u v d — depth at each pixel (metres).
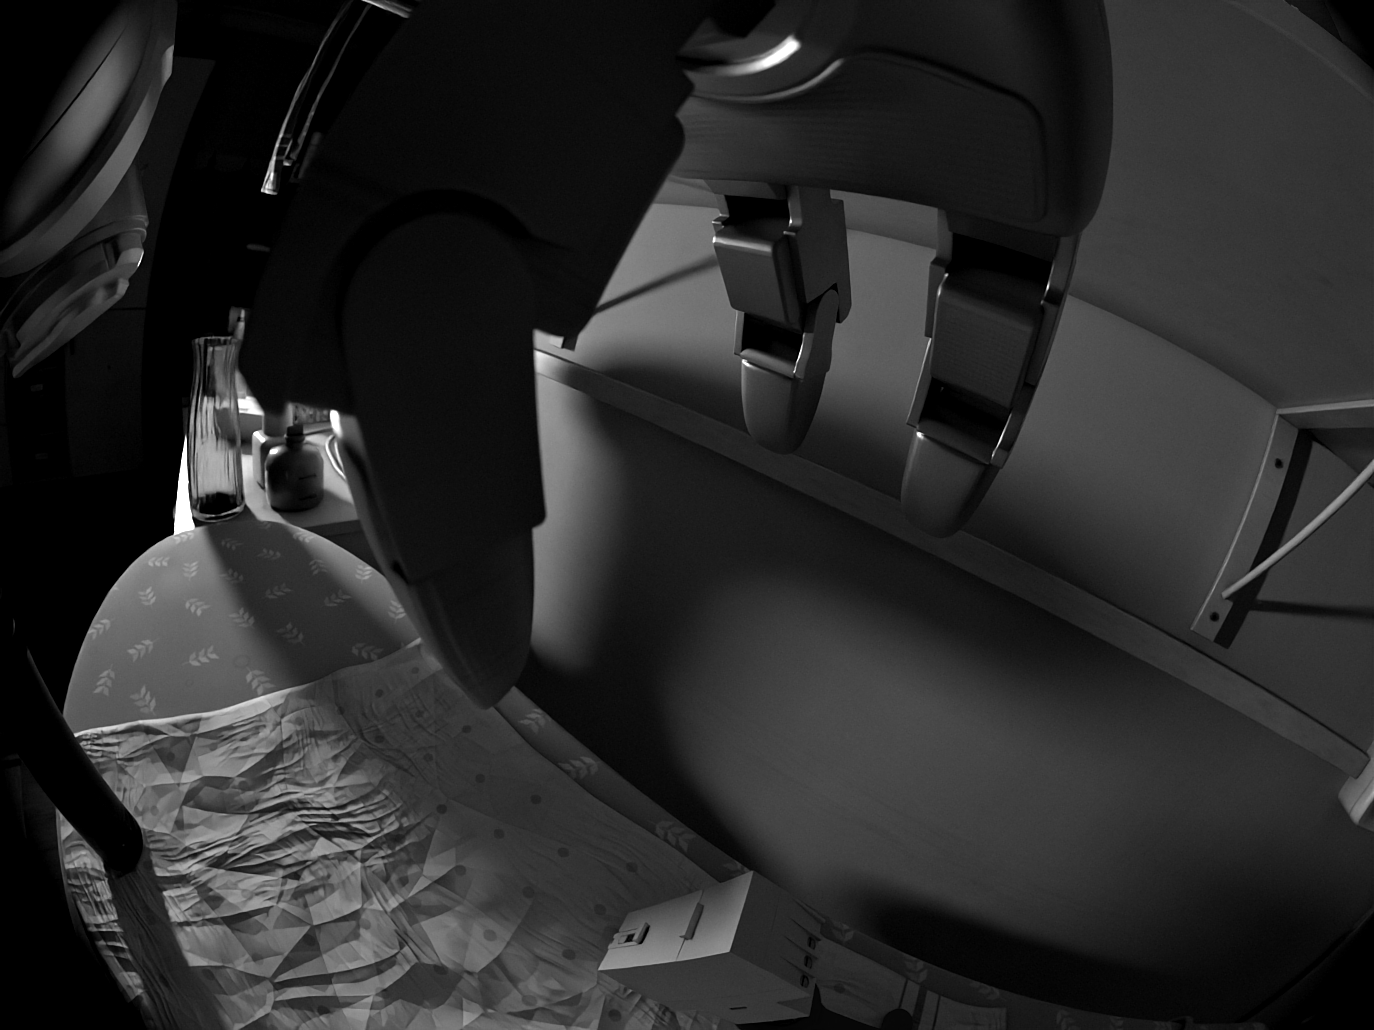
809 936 0.123
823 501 0.305
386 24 1.026
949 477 0.104
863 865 0.325
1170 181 0.081
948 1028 0.120
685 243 0.350
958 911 0.280
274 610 0.245
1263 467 0.157
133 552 0.798
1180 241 0.105
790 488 0.329
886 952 0.176
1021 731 0.257
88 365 0.617
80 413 0.630
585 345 0.416
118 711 0.088
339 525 0.444
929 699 0.290
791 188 0.085
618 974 0.124
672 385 0.371
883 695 0.307
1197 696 0.189
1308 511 0.139
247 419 0.477
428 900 0.137
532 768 0.239
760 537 0.345
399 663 0.268
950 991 0.146
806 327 0.116
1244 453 0.168
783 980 0.099
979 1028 0.116
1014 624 0.258
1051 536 0.243
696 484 0.369
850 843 0.330
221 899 0.066
